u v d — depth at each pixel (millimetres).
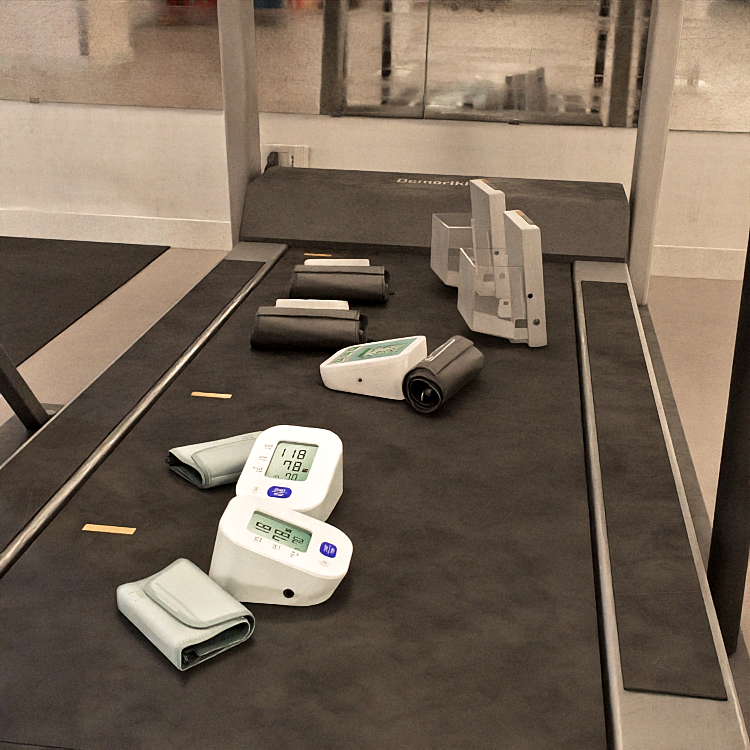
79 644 956
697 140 2776
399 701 894
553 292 1979
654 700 895
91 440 1325
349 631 983
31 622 985
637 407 1464
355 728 862
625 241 2166
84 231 3046
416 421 1423
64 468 1253
